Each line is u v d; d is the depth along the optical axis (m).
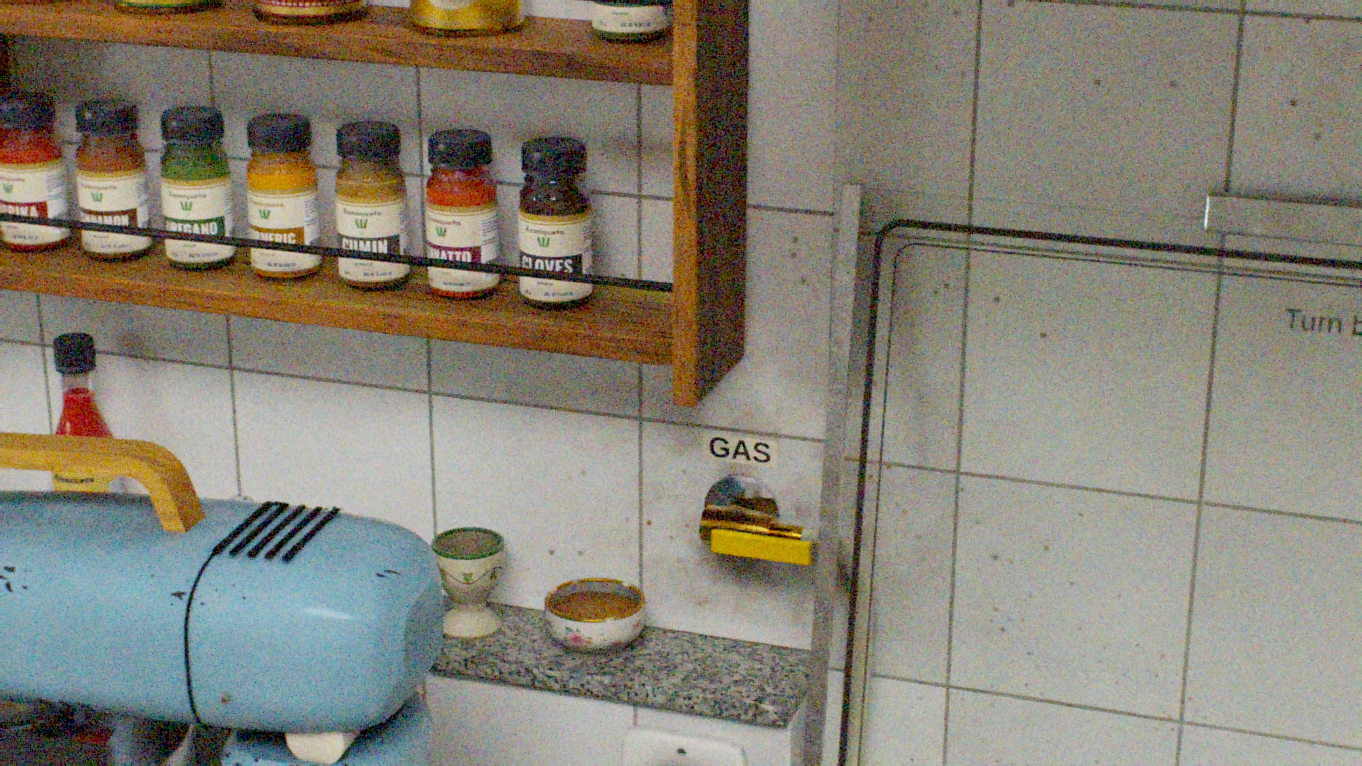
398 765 1.256
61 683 1.230
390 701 1.222
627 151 1.439
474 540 1.547
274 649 1.195
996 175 1.369
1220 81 1.310
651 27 1.343
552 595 1.518
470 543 1.548
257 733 1.262
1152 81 1.322
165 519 1.250
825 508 1.415
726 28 1.342
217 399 1.596
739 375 1.465
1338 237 1.292
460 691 1.525
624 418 1.501
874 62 1.370
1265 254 1.307
